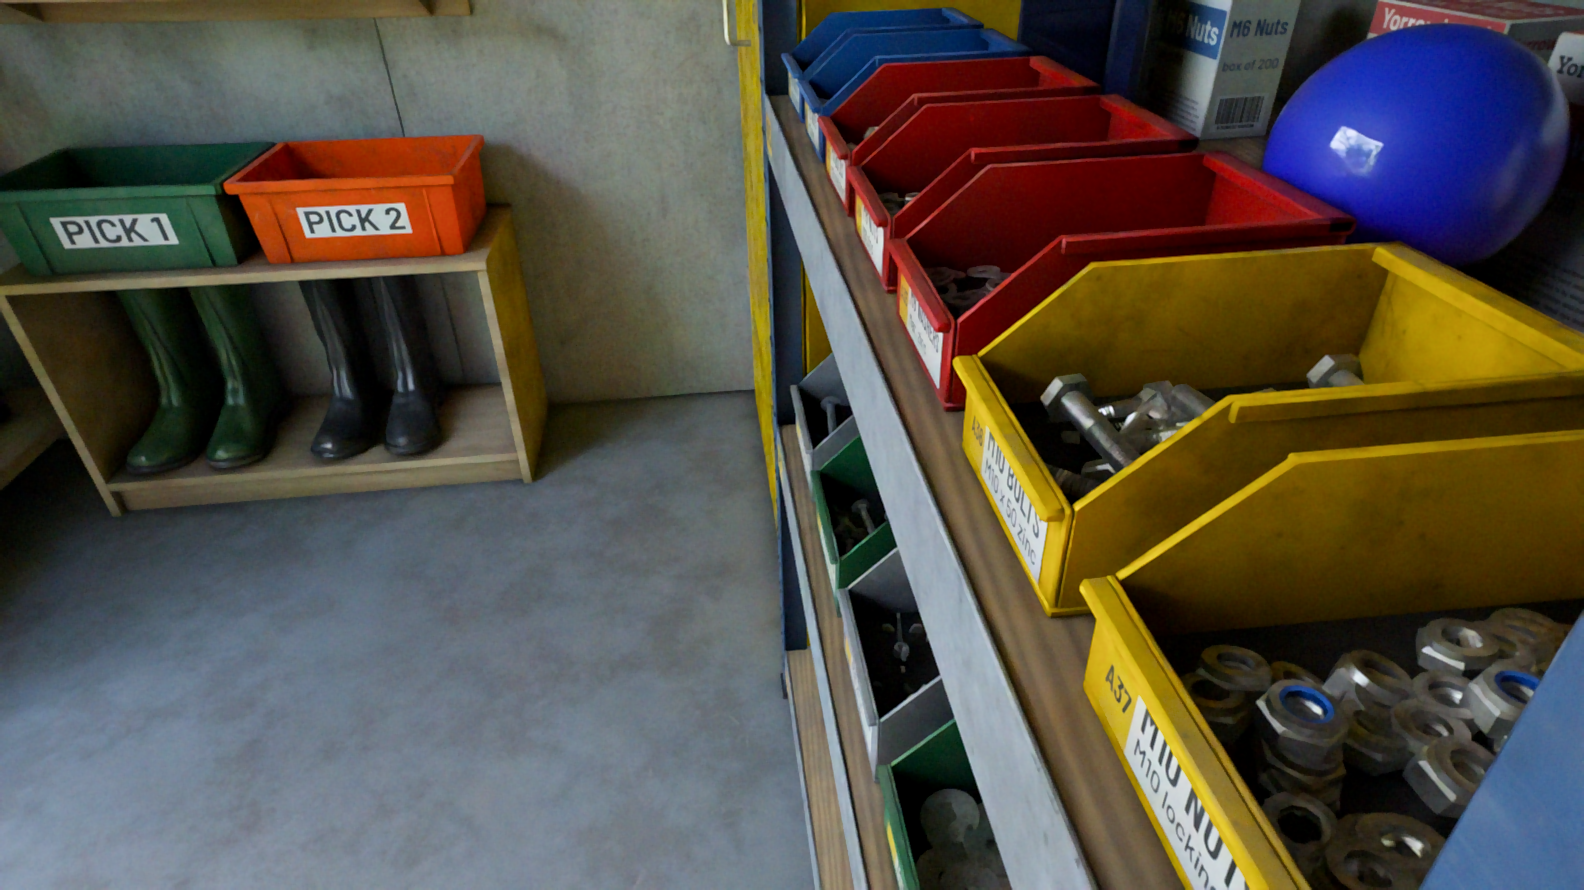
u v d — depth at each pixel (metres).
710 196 1.994
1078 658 0.283
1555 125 0.396
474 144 1.773
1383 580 0.259
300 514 1.867
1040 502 0.278
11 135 1.786
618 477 1.955
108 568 1.738
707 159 1.951
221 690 1.476
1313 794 0.213
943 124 0.572
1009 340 0.356
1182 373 0.373
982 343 0.391
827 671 0.814
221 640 1.570
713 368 2.219
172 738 1.398
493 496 1.906
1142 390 0.367
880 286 0.529
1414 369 0.350
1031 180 0.460
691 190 1.982
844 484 0.970
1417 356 0.348
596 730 1.389
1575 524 0.255
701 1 1.790
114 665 1.528
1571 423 0.277
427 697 1.452
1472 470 0.240
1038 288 0.380
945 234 0.470
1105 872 0.224
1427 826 0.200
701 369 2.216
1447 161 0.394
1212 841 0.204
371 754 1.362
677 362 2.199
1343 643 0.258
